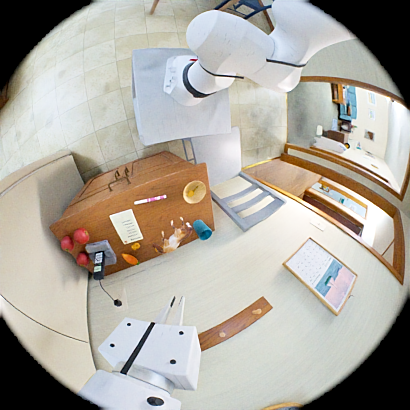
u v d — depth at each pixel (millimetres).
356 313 173
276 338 283
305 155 1654
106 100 746
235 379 176
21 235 194
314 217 739
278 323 333
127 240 565
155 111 397
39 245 288
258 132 1580
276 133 1731
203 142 876
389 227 686
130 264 647
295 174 2529
